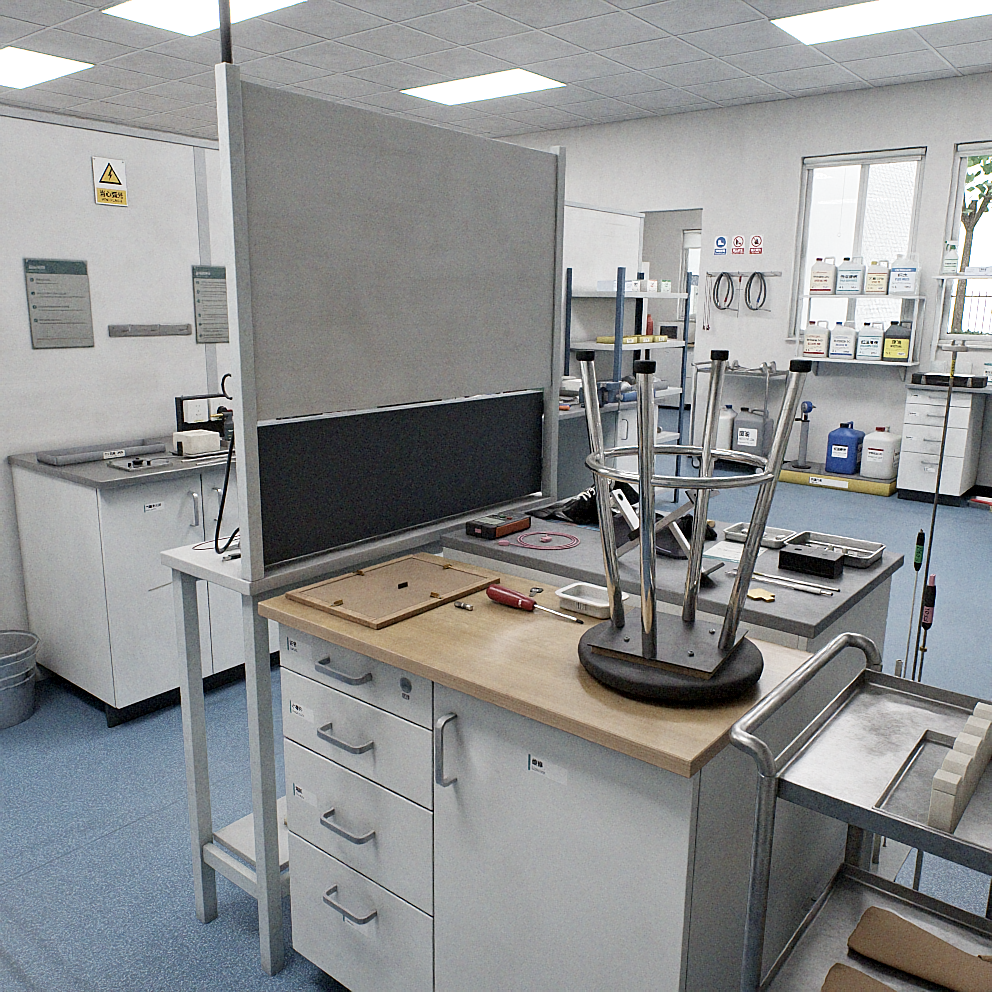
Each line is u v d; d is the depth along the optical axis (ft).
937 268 21.271
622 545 5.726
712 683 3.963
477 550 6.236
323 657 5.091
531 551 6.072
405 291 6.027
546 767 4.168
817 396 23.590
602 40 17.925
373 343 5.865
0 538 9.973
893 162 21.825
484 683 4.205
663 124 25.109
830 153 22.392
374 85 21.999
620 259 19.365
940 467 5.496
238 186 4.879
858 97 21.768
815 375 23.455
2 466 9.877
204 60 19.875
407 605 5.159
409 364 6.160
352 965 5.462
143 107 24.968
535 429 7.594
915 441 20.484
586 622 5.020
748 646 4.380
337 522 5.955
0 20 17.156
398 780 4.885
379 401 5.986
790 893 5.248
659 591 5.339
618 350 17.387
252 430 5.188
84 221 10.192
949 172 20.783
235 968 6.092
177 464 9.524
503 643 4.697
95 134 10.146
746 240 24.129
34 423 10.082
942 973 3.916
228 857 6.254
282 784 8.395
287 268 5.238
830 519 19.000
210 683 10.361
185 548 6.029
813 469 22.789
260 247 5.071
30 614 10.276
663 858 3.824
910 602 13.773
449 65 20.012
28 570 10.109
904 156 21.434
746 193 23.919
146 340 10.999
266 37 18.040
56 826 7.685
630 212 19.369
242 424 5.136
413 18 16.640
